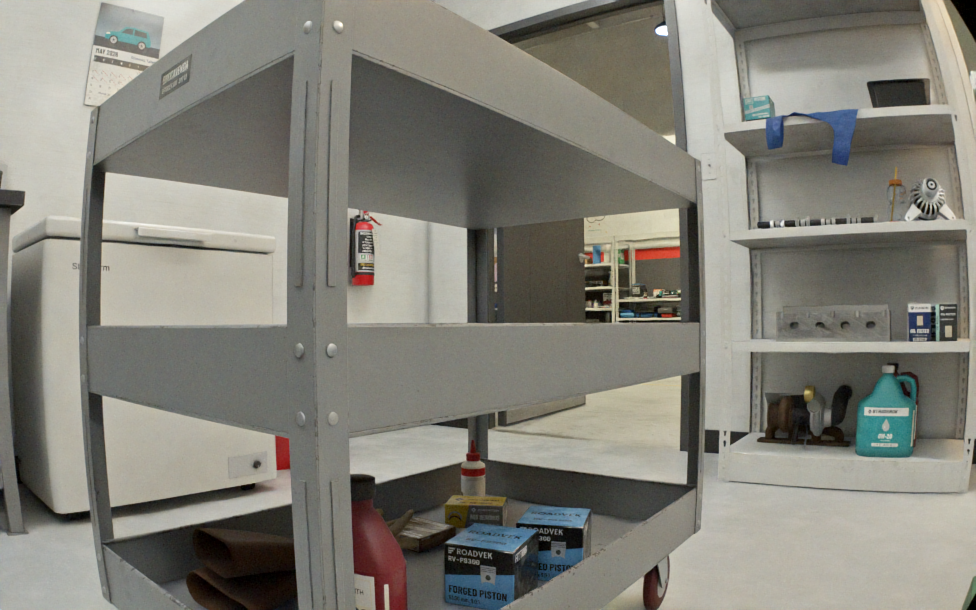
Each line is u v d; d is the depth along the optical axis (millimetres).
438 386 589
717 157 2161
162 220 2387
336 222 493
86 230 795
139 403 680
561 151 821
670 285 9439
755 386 2536
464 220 1377
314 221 476
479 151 822
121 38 2183
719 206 2162
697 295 1196
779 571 1287
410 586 941
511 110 686
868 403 1897
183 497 1946
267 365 516
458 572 872
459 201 1163
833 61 2289
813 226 1961
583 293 4392
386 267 3373
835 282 2331
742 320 2573
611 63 9976
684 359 1097
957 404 2004
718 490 2031
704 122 2659
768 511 1750
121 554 838
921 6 1920
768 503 1832
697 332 1154
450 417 602
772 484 2055
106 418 1636
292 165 493
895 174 1978
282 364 503
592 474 1324
